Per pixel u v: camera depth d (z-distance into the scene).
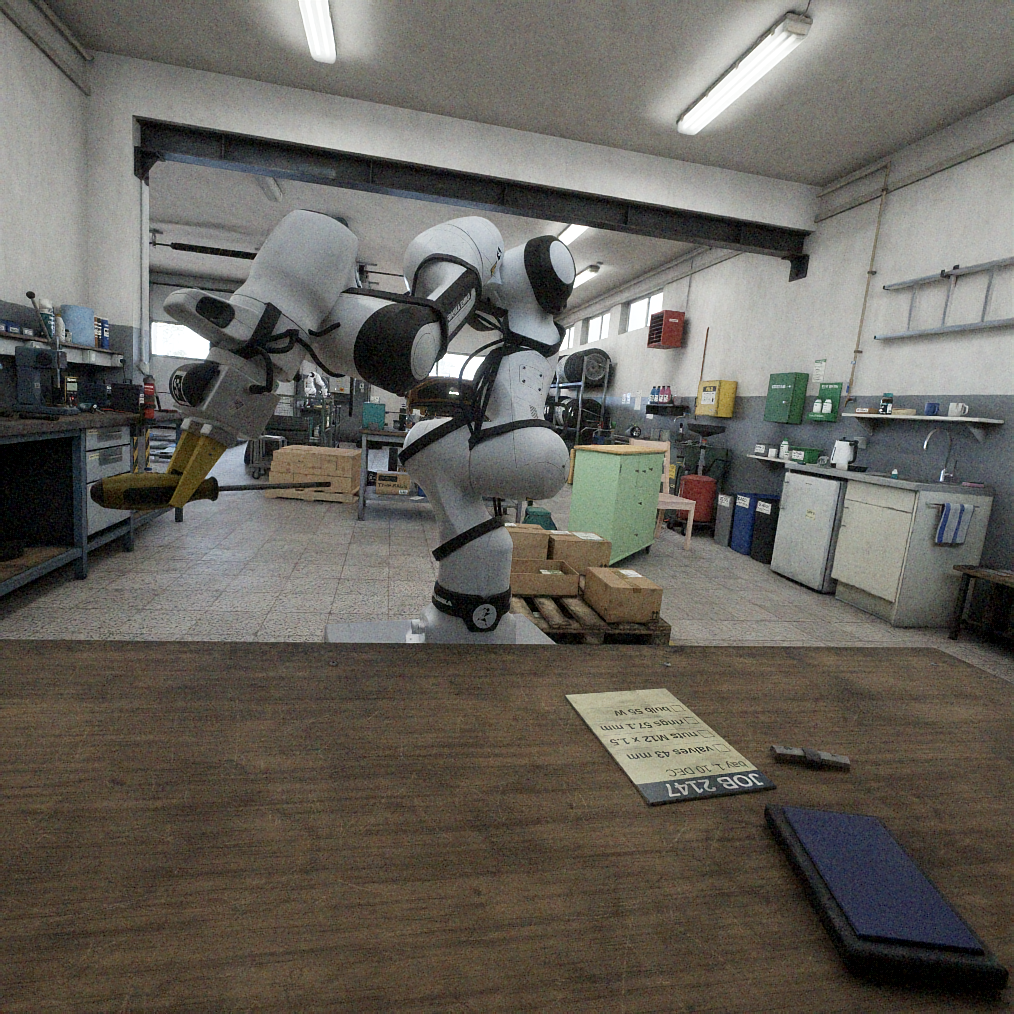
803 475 4.458
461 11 3.364
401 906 0.296
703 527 6.587
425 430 0.853
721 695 0.563
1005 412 3.601
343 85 4.290
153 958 0.258
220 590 3.225
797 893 0.328
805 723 0.523
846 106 3.968
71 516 3.169
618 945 0.285
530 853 0.340
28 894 0.283
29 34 3.448
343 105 4.465
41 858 0.305
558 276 0.908
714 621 3.456
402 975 0.261
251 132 4.380
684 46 3.495
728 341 6.649
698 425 5.921
